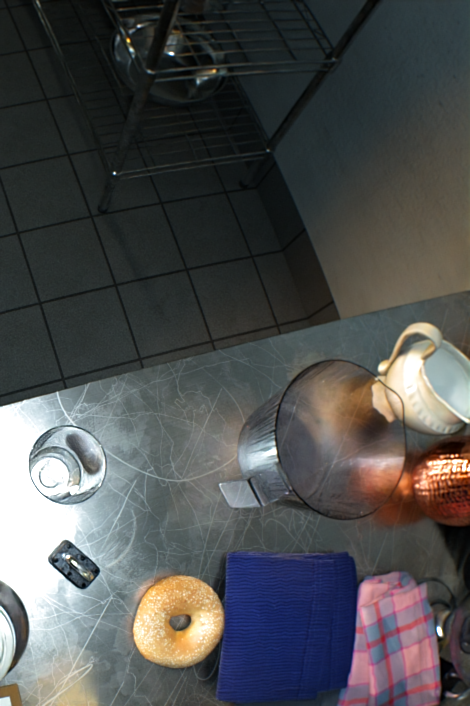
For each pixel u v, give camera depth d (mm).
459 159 813
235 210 1544
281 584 536
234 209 1544
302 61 971
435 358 519
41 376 1500
